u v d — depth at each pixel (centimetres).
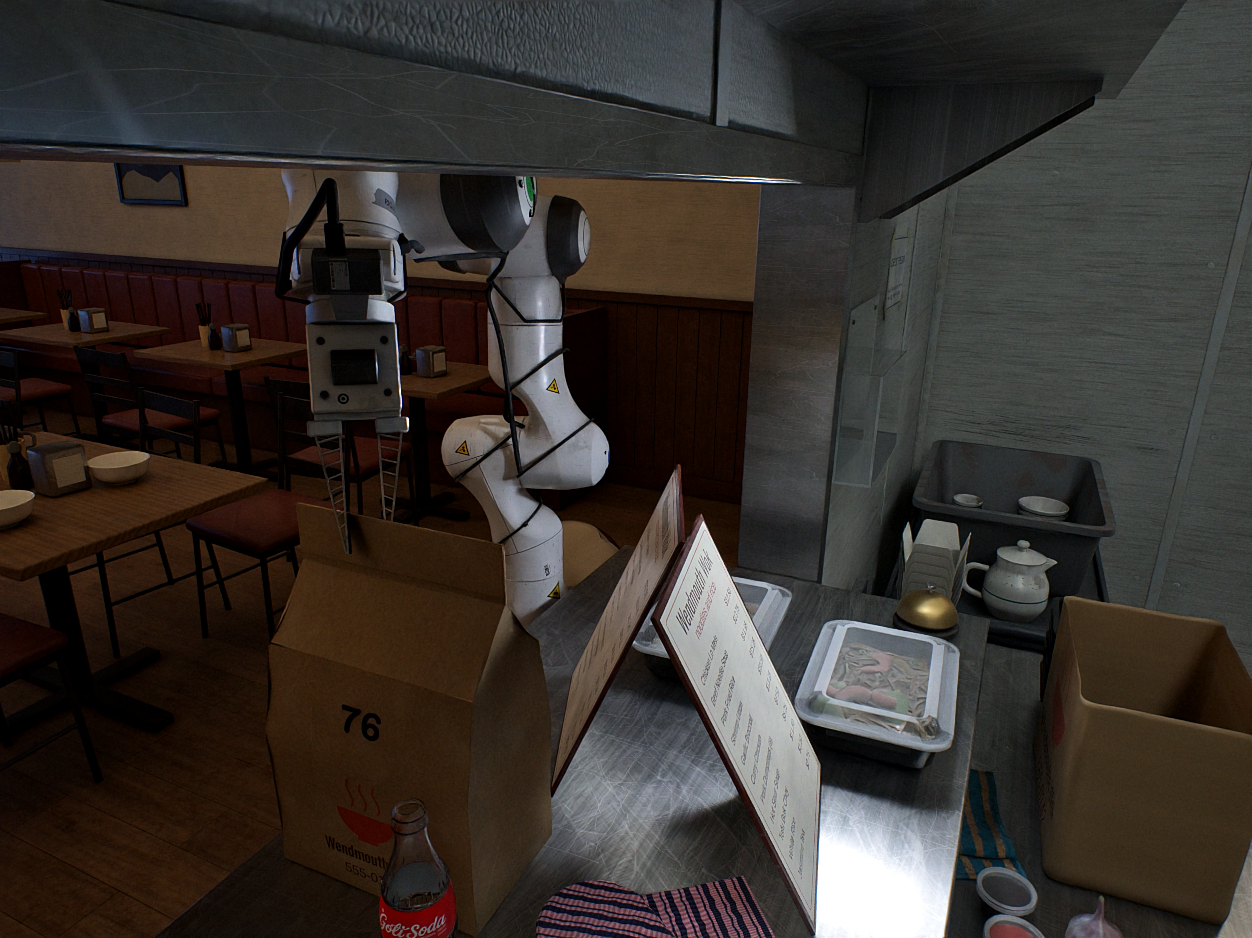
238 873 72.3
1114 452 217.4
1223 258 195.9
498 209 70.0
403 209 70.5
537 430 122.6
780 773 73.8
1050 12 62.9
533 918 68.4
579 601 120.7
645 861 74.4
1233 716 101.5
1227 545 212.7
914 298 186.2
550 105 41.1
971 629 114.9
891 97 109.0
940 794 83.3
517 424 123.3
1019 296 216.3
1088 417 217.6
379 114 30.9
